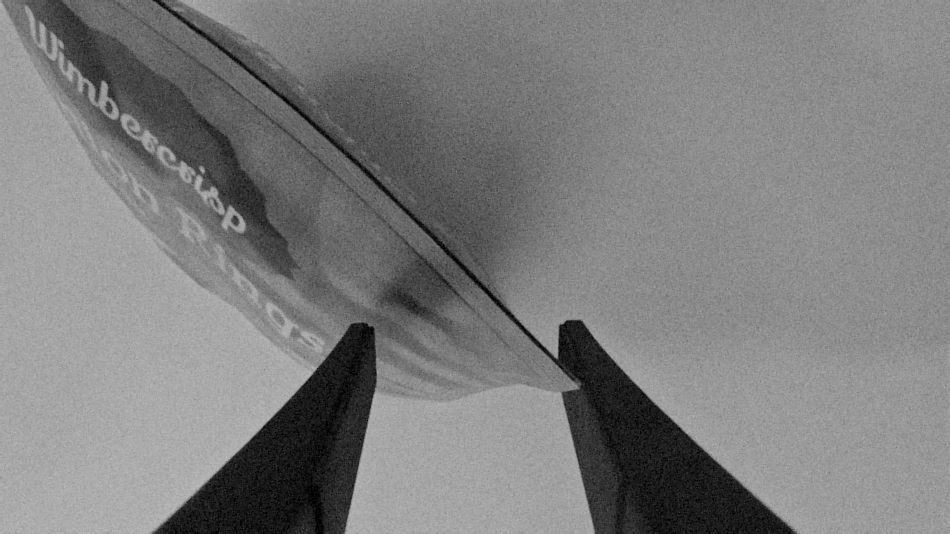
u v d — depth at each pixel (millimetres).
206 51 130
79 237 302
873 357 313
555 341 307
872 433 309
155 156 159
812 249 317
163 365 298
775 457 306
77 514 289
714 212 317
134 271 301
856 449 308
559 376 121
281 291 166
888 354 314
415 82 317
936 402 312
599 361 124
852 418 309
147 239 303
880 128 325
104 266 301
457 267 120
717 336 311
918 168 324
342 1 320
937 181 324
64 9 147
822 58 328
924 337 315
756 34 328
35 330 297
